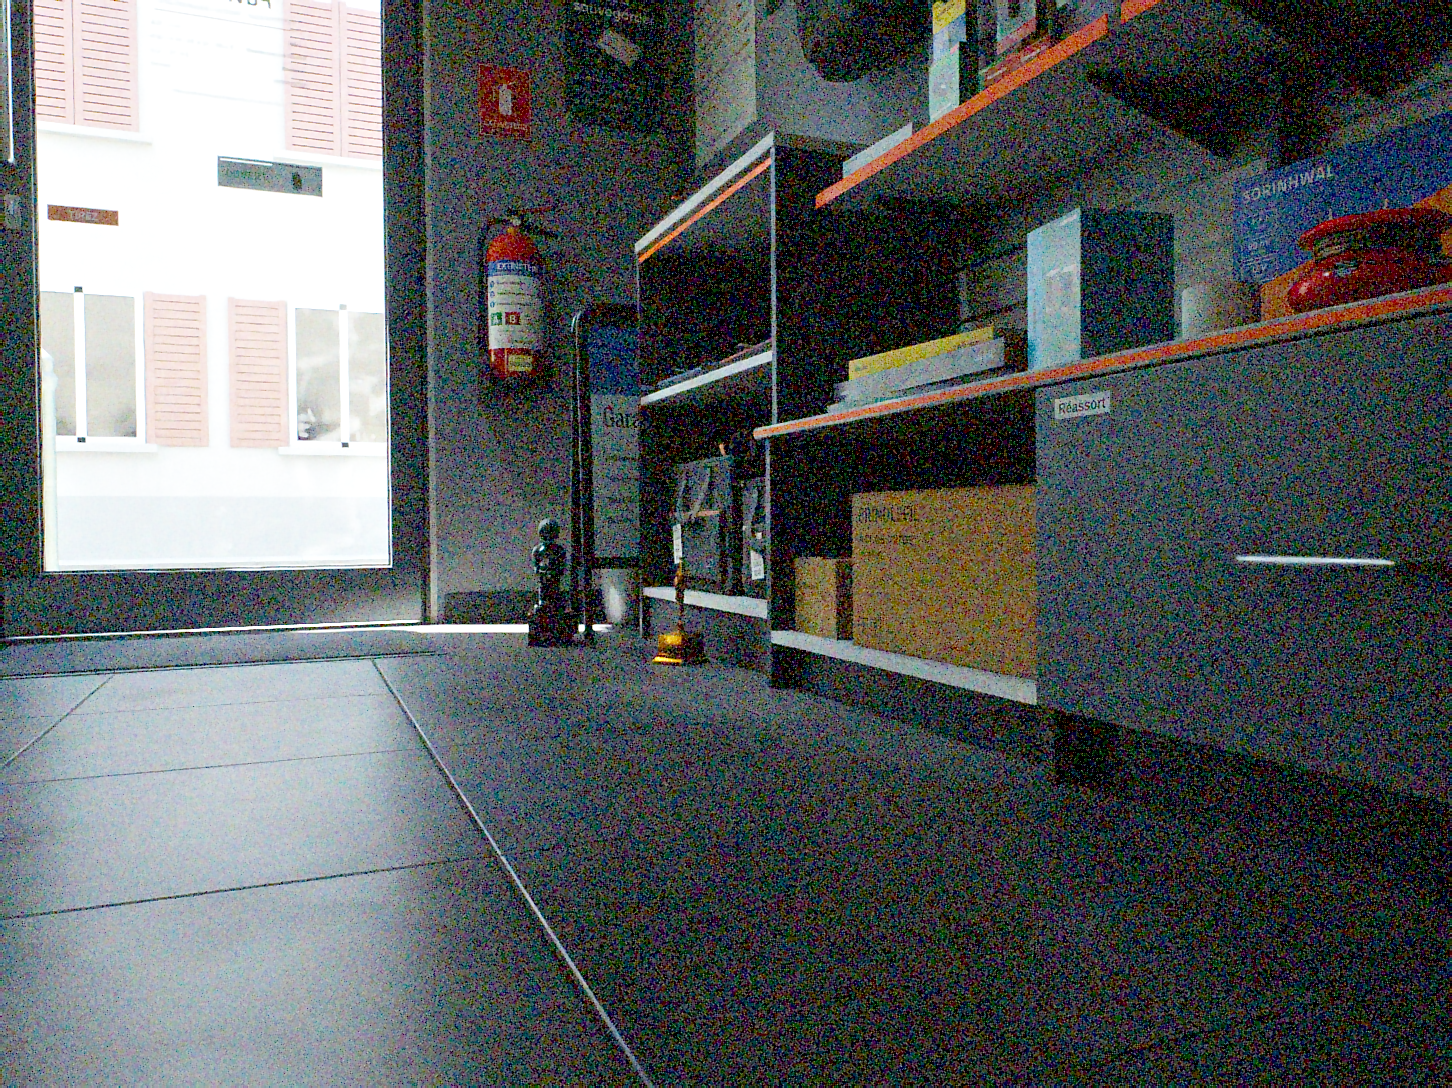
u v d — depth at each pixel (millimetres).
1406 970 621
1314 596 773
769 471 1691
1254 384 818
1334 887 762
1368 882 771
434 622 2867
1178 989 598
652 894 759
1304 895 746
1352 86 1141
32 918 722
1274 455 802
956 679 1224
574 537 2556
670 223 2216
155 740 1323
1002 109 1316
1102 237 1156
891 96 2060
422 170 2838
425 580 2864
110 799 1037
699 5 2990
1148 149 1411
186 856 855
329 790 1065
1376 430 727
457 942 674
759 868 814
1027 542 1151
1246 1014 567
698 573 2251
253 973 630
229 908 737
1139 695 934
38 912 733
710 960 643
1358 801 807
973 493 1235
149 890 775
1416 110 1077
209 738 1333
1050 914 714
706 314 2498
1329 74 1166
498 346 2775
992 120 1352
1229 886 765
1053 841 876
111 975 629
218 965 642
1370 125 1123
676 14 3111
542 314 2847
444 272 2865
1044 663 1051
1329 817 830
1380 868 792
